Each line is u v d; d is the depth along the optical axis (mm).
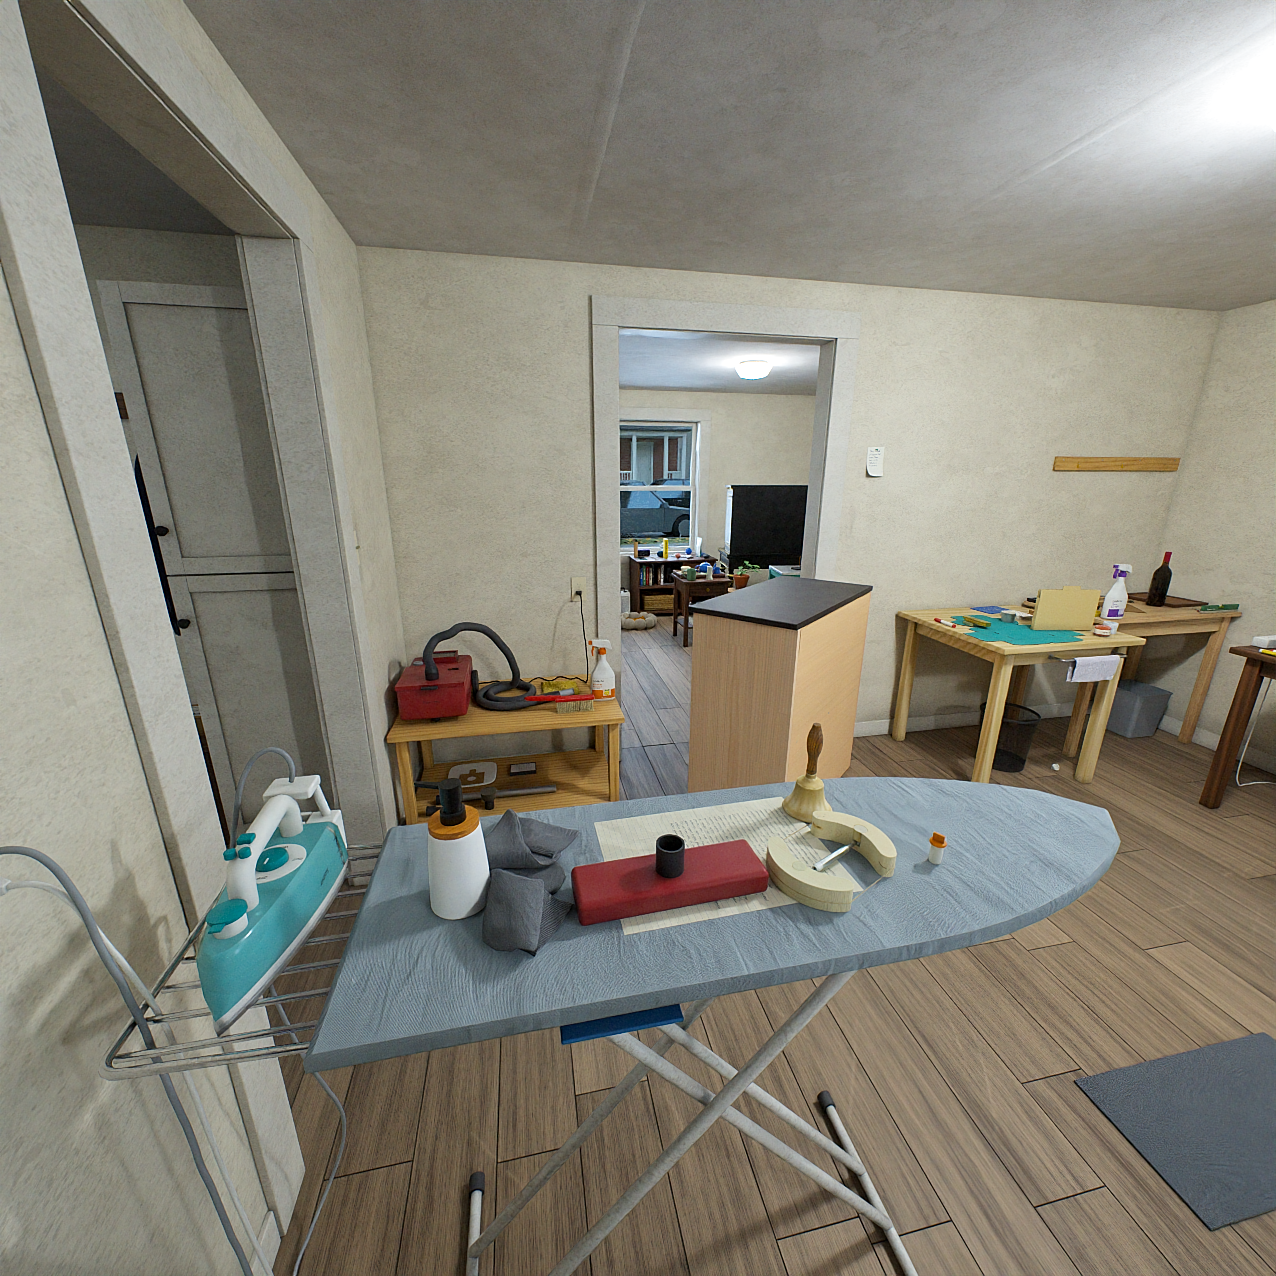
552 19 1045
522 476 2426
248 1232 740
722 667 2170
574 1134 1019
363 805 1937
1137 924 1851
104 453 727
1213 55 1132
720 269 2314
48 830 633
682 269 2315
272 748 760
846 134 1396
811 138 1413
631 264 2261
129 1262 716
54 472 669
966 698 3268
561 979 626
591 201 1741
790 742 2083
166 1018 594
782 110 1305
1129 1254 1066
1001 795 987
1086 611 2569
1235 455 2873
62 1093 632
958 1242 1082
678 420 5761
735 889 737
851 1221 1112
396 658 2350
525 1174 1186
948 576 3008
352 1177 1180
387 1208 1131
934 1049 1446
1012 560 3062
